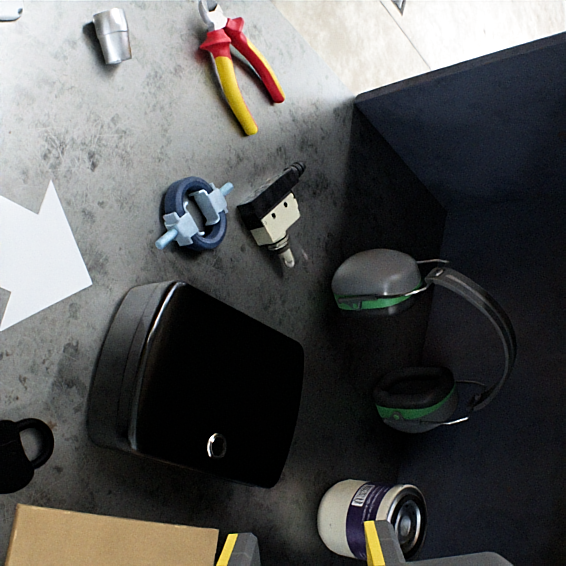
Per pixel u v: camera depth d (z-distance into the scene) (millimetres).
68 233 541
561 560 706
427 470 875
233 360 584
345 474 808
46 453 496
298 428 748
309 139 809
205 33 685
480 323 934
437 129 896
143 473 579
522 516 762
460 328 952
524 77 765
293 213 735
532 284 909
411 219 984
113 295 573
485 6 3576
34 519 486
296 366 649
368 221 894
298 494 738
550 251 915
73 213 547
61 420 522
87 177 561
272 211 709
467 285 722
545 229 938
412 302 758
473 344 925
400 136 930
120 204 586
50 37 538
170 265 626
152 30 628
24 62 518
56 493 510
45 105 532
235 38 693
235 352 587
